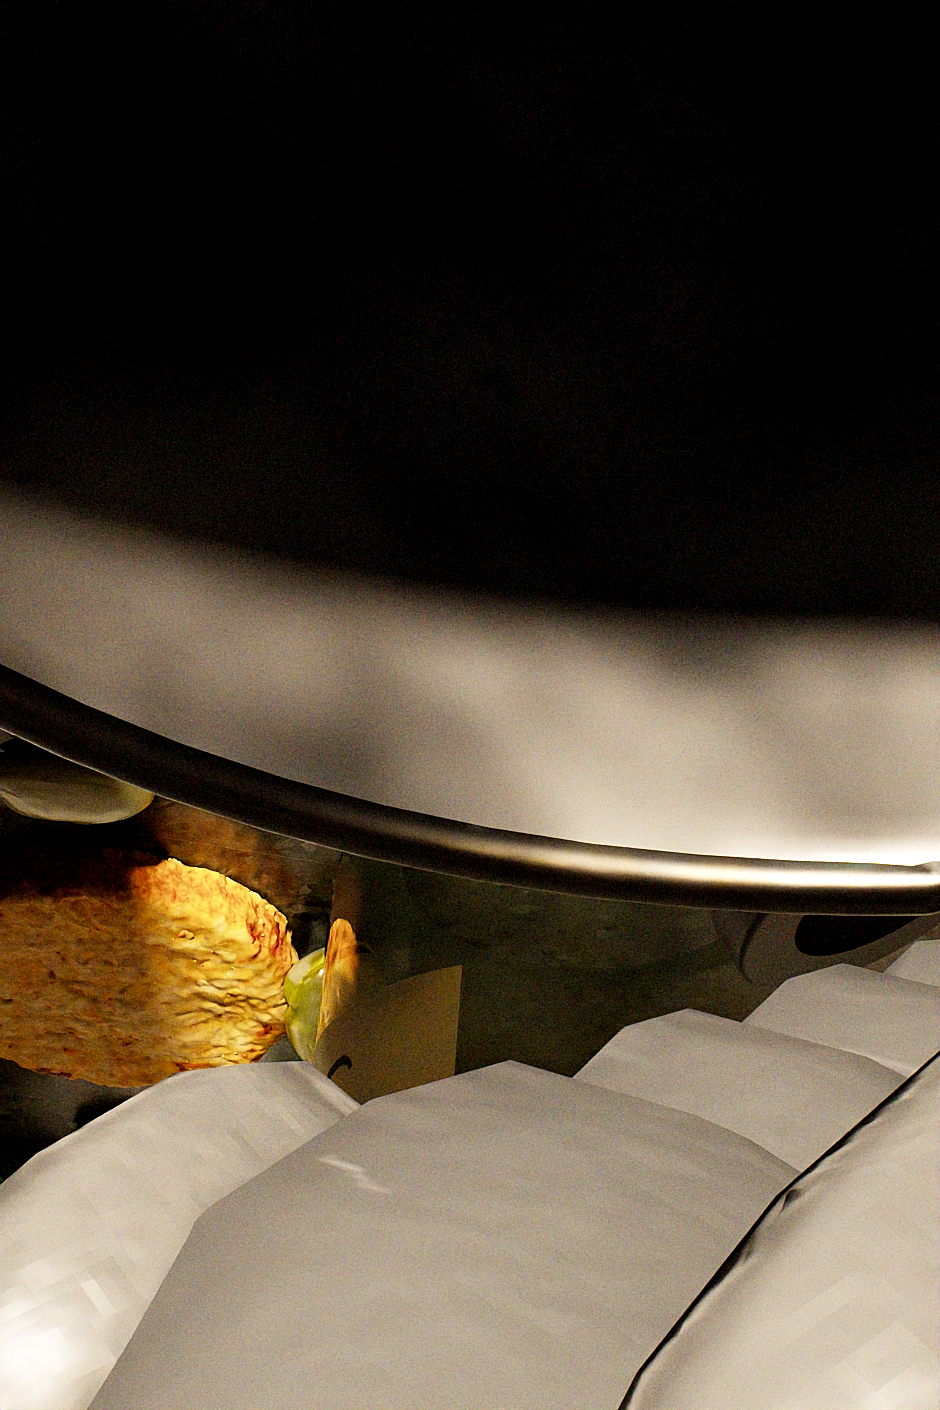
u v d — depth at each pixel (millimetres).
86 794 495
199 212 151
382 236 157
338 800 139
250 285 151
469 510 149
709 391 156
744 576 150
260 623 141
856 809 142
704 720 145
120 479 141
